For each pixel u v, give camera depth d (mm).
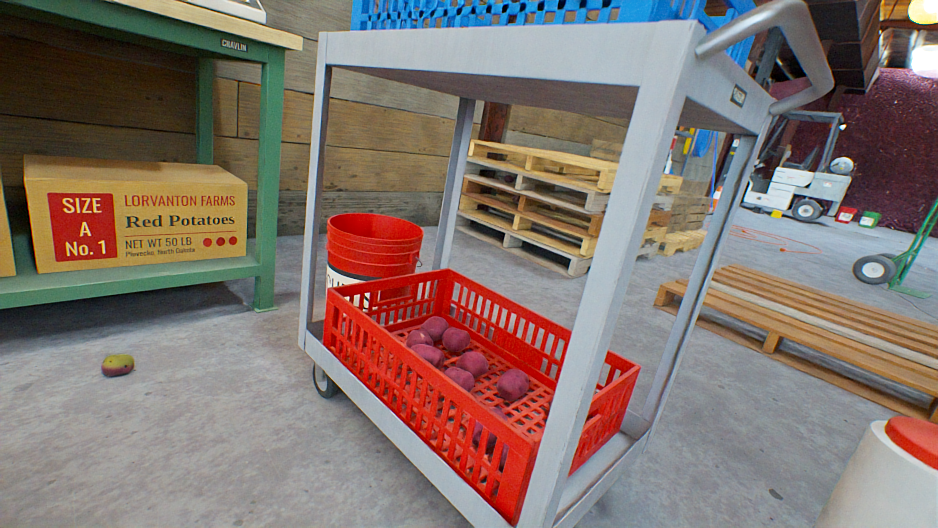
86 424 874
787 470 1120
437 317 1176
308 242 969
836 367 1827
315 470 860
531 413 940
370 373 978
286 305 1504
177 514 728
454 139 1208
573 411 515
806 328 1864
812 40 434
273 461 863
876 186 12261
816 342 1718
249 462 851
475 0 601
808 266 3988
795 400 1487
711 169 7195
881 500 452
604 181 2222
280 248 2035
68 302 1285
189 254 1308
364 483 851
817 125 14848
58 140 1505
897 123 14015
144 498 745
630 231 446
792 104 670
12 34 1363
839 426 1376
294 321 1409
